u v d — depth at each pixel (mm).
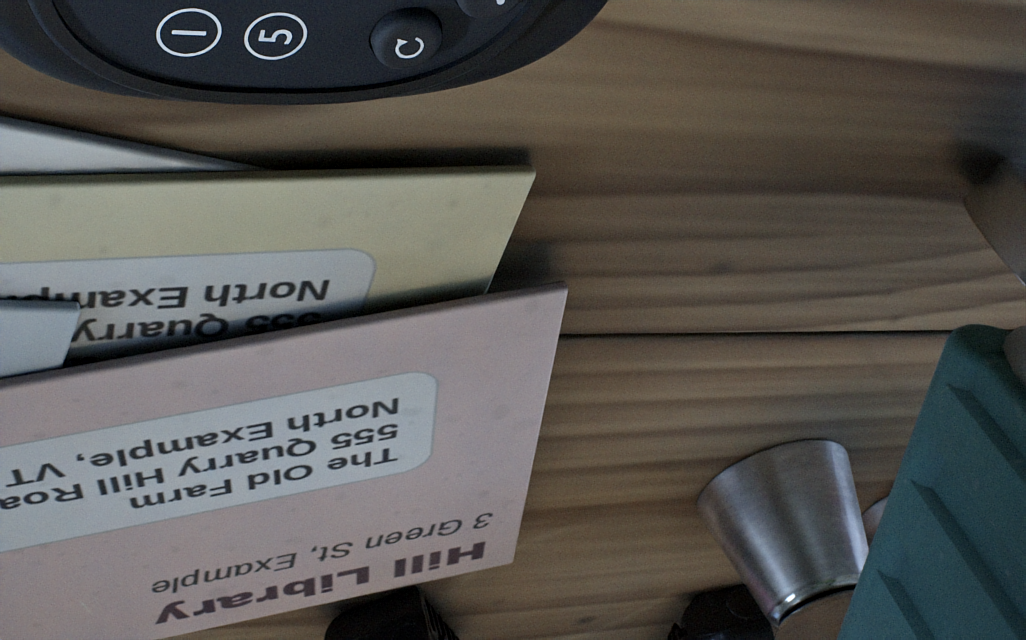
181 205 215
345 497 289
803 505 338
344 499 290
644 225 259
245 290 235
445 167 227
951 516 70
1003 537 65
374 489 290
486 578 362
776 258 279
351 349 248
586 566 372
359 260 237
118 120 205
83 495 263
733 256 274
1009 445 66
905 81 245
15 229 210
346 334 244
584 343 286
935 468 71
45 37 171
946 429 70
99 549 280
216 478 270
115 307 230
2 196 204
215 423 255
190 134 210
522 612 385
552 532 351
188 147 212
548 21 191
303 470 276
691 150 245
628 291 274
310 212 224
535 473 324
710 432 330
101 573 288
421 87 192
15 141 199
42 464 251
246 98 185
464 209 233
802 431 342
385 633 345
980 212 253
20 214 207
